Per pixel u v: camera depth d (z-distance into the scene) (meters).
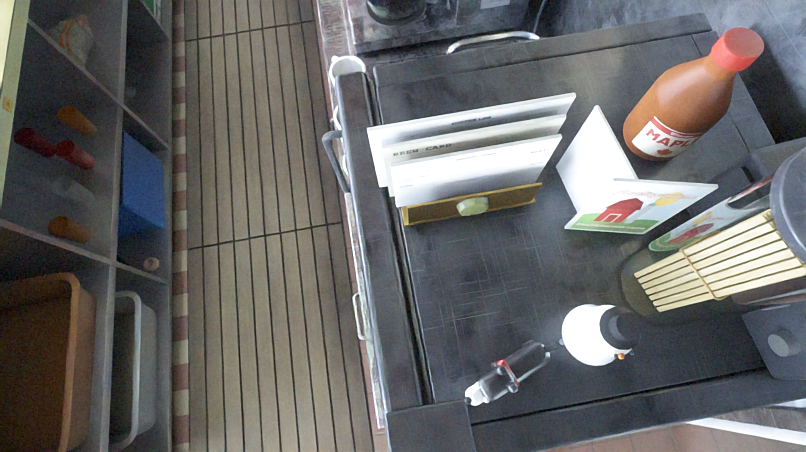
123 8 1.813
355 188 0.499
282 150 2.106
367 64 1.163
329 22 1.258
